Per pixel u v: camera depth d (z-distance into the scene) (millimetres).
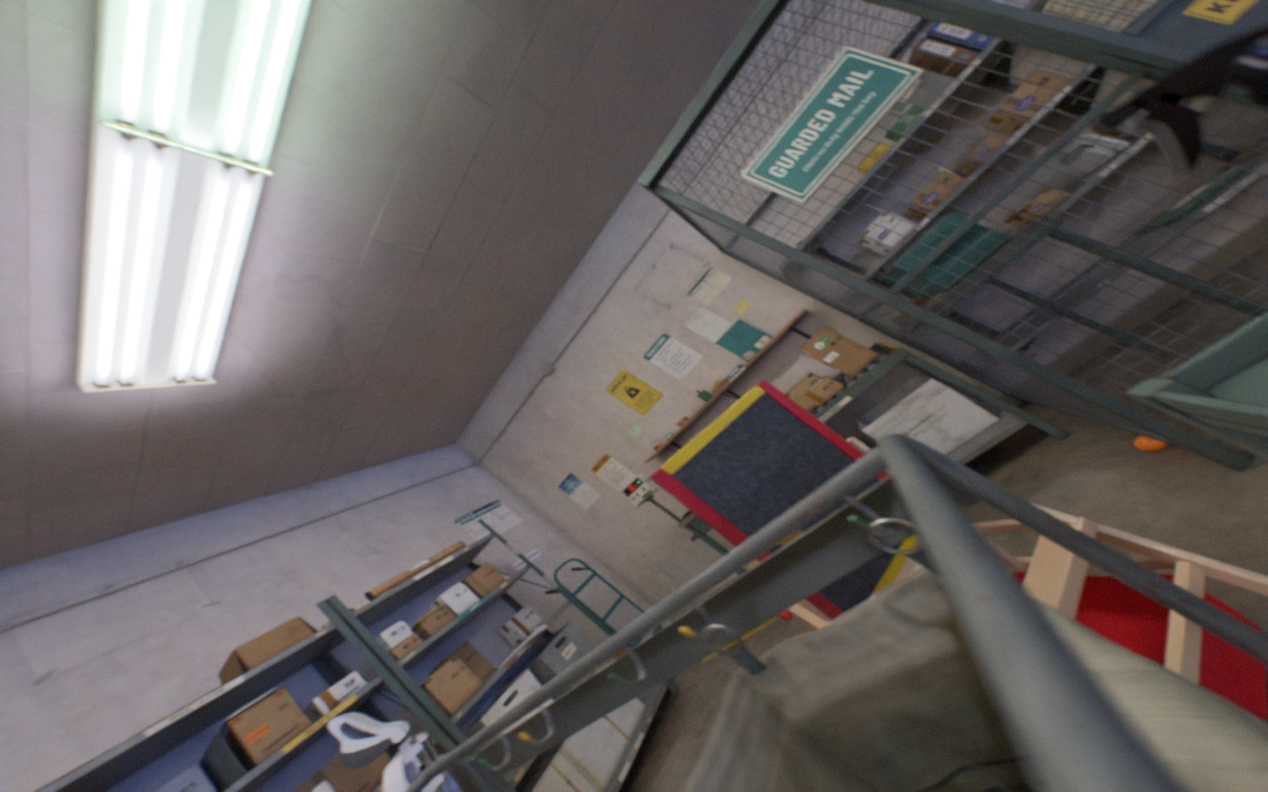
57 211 1182
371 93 1475
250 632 2111
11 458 1578
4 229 1141
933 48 1871
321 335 2111
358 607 2213
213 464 2271
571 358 3425
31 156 1079
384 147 1640
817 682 442
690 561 3294
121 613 1951
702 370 2973
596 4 1781
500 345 3358
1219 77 254
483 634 2645
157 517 2286
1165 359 1657
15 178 1088
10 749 1498
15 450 1567
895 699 411
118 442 1815
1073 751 94
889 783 426
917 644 392
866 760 431
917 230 1973
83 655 1780
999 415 1962
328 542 2707
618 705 695
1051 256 2099
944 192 1961
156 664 1857
